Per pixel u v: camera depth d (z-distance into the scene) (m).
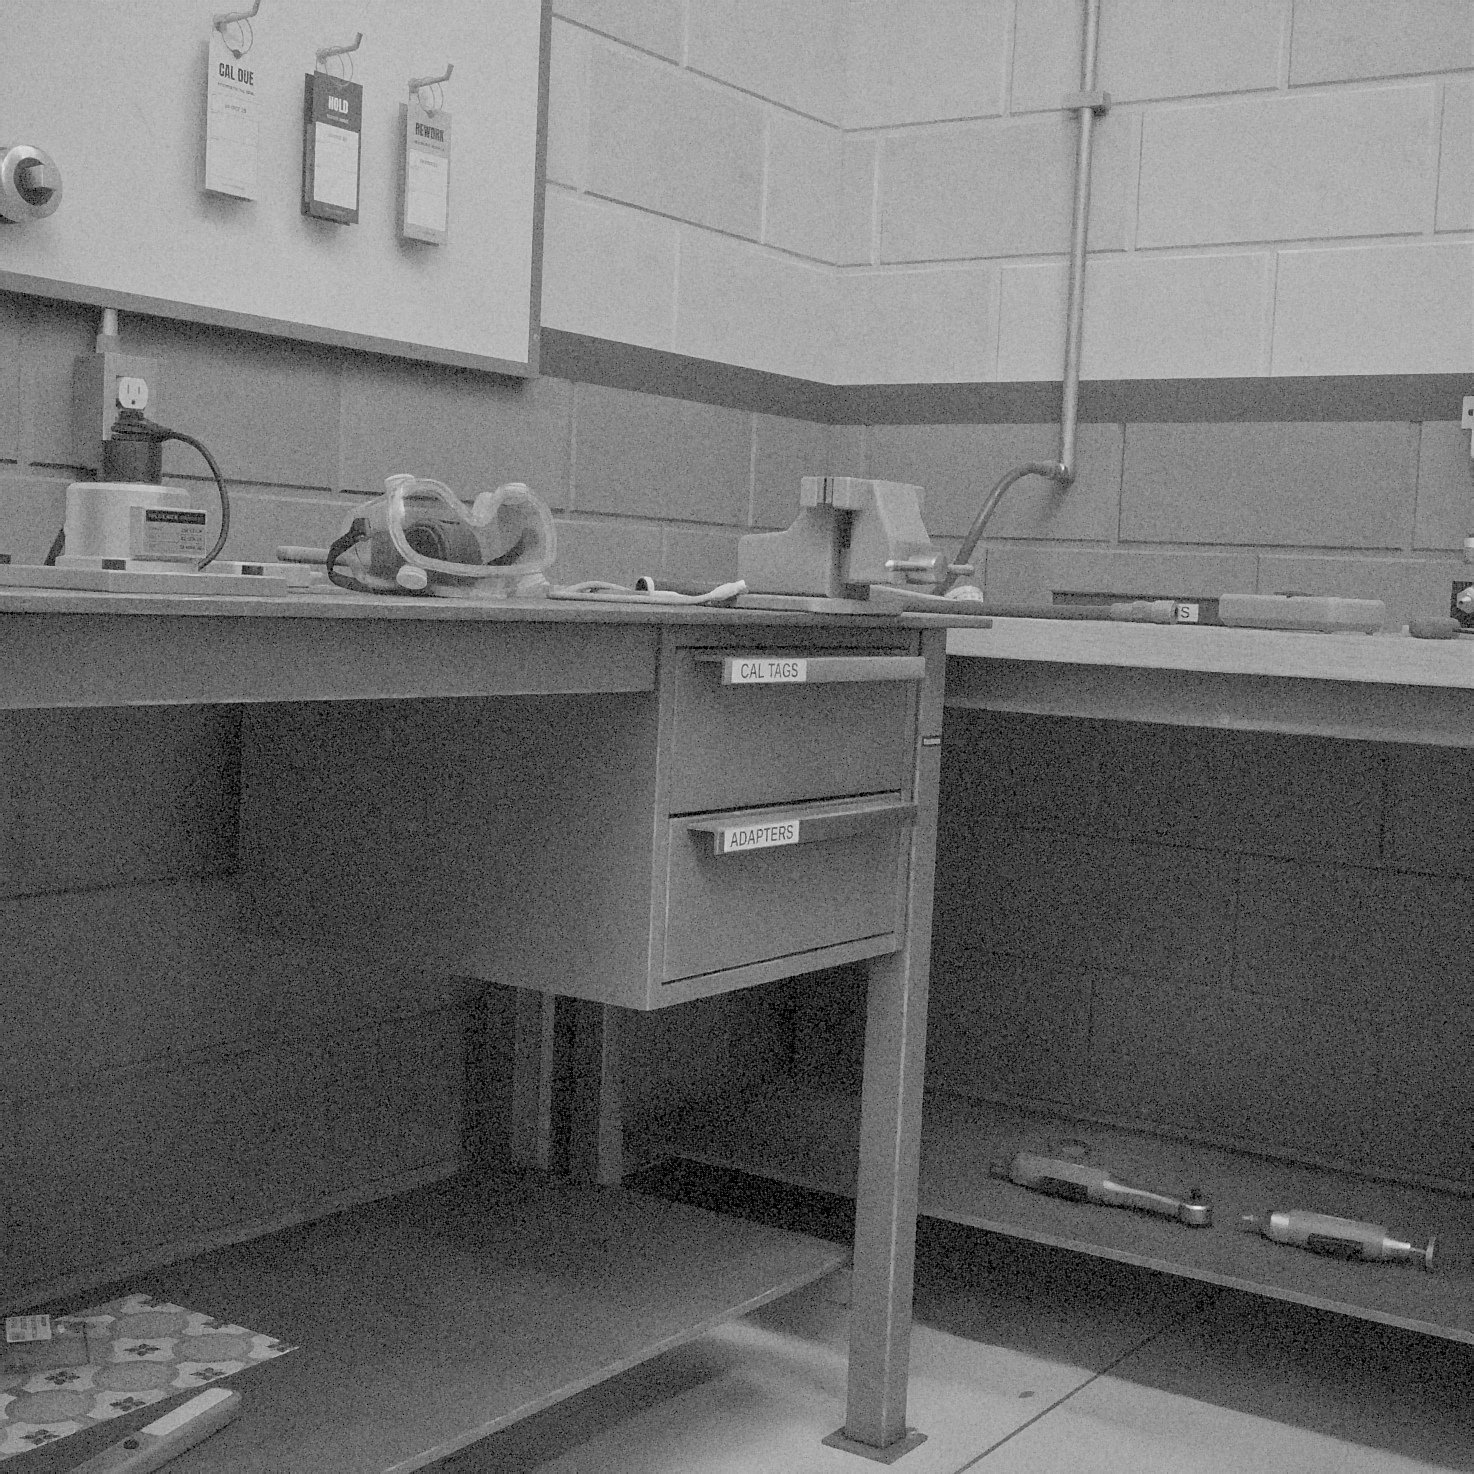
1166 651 2.143
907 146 3.032
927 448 3.031
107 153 1.969
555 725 1.849
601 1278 2.136
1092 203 2.872
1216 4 2.762
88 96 1.946
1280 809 2.752
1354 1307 2.158
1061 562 2.918
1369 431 2.668
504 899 1.890
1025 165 2.927
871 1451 2.210
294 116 2.159
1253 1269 2.261
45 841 2.001
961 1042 3.034
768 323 2.961
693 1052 2.948
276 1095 2.281
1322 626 2.106
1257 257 2.743
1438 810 2.636
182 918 2.156
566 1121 2.716
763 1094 2.941
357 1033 2.379
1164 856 2.846
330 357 2.261
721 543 2.906
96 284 1.970
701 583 2.237
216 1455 1.671
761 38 2.891
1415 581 2.642
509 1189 2.431
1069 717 2.919
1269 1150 2.781
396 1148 2.449
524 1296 2.072
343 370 2.282
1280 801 2.752
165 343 2.074
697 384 2.829
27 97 1.891
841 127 3.087
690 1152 2.632
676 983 1.836
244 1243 2.195
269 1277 2.094
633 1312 2.041
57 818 2.011
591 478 2.654
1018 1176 2.528
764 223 2.934
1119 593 2.436
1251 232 2.747
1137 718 2.212
